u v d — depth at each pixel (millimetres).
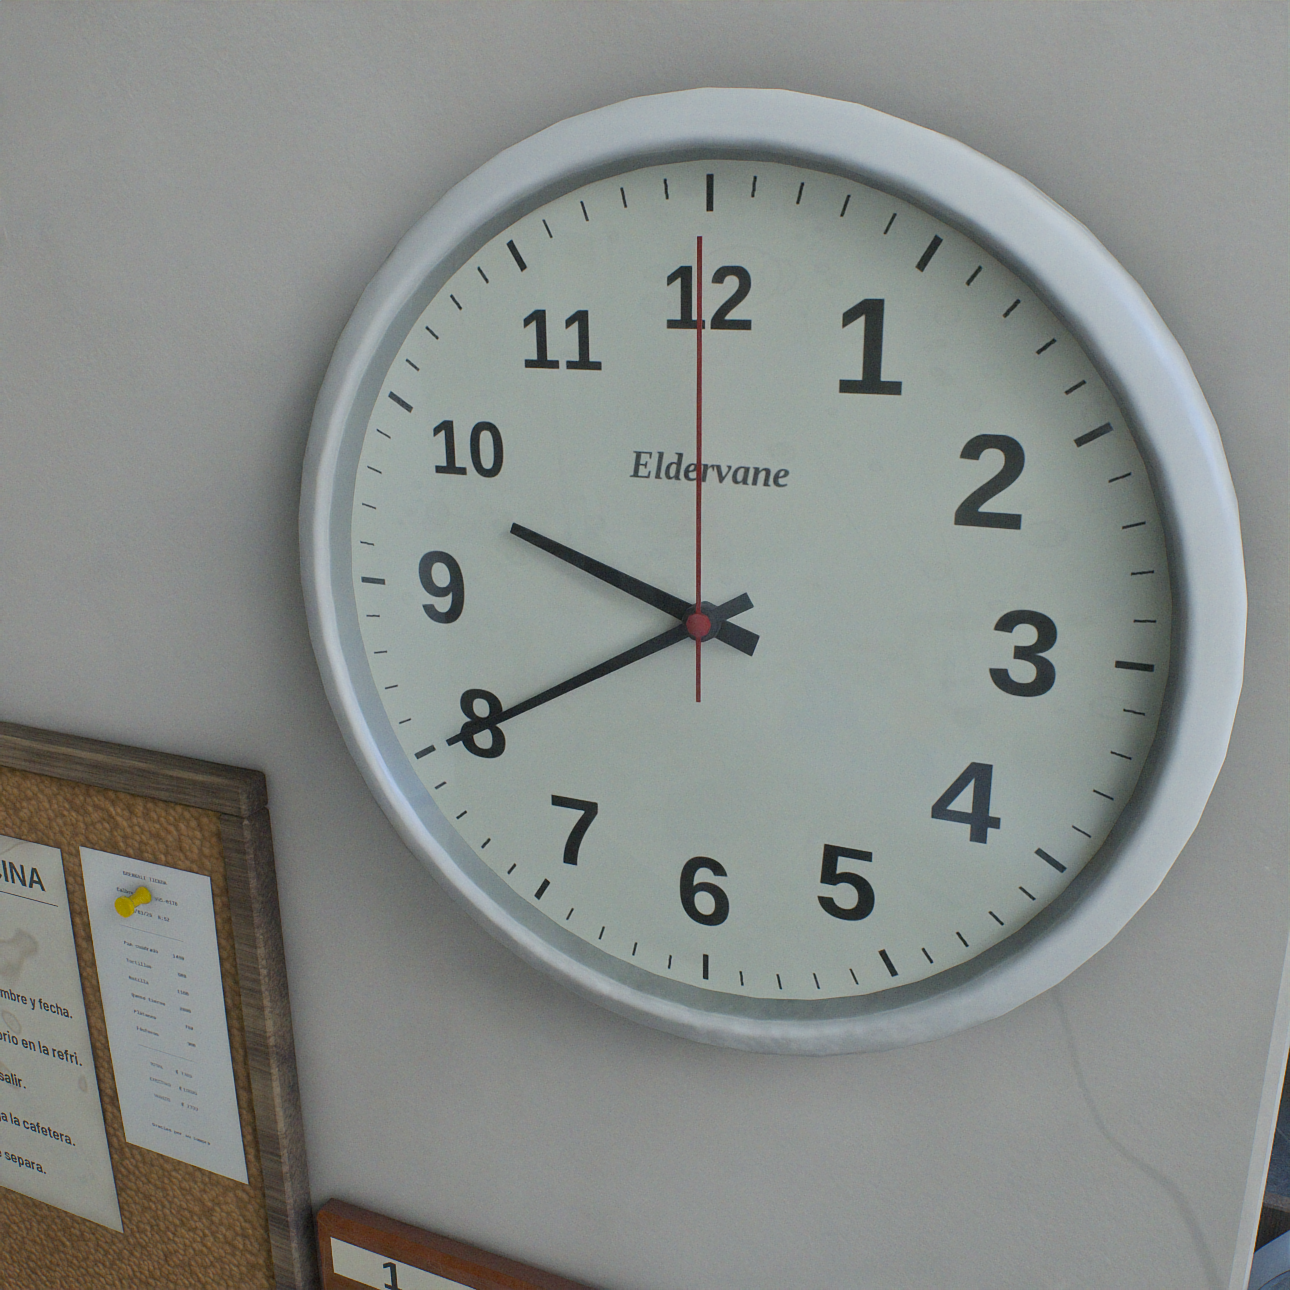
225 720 521
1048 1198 429
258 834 518
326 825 515
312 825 518
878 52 348
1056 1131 420
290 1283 585
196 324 469
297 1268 581
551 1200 524
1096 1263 429
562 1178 518
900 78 348
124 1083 598
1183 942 385
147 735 542
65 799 559
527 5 384
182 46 437
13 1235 678
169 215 460
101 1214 638
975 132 344
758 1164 475
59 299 493
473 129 403
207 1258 614
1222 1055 390
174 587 511
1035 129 338
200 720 527
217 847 529
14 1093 637
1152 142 328
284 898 537
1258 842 367
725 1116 475
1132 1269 424
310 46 418
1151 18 320
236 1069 565
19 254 494
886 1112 445
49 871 576
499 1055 513
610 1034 486
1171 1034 395
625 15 373
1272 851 366
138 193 463
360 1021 540
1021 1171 430
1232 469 342
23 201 486
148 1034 580
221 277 459
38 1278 681
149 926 558
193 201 454
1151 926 387
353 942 528
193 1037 567
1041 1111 421
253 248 449
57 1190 647
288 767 514
